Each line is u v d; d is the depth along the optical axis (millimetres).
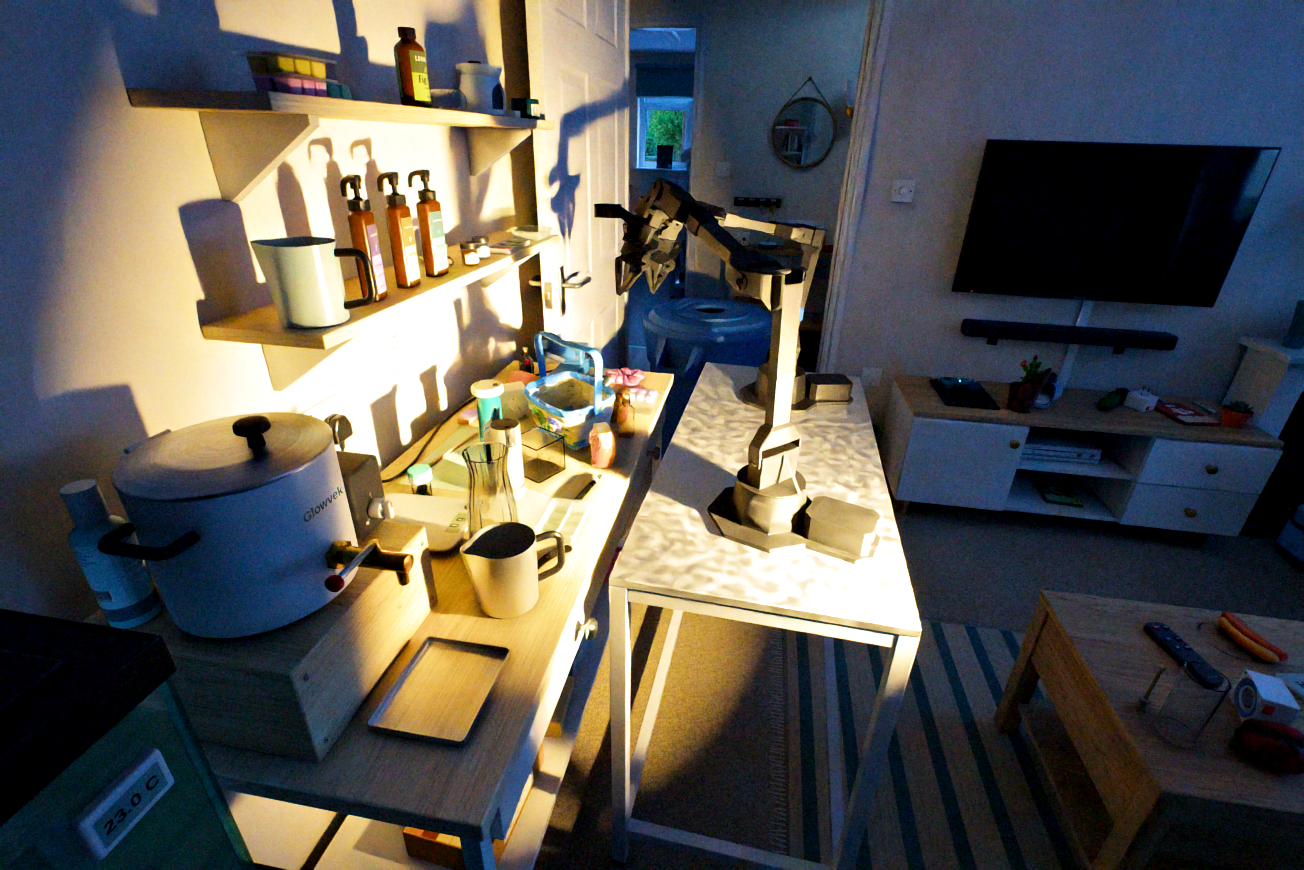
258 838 1004
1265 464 2146
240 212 853
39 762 348
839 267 2533
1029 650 1477
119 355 708
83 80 644
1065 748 1430
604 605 1733
